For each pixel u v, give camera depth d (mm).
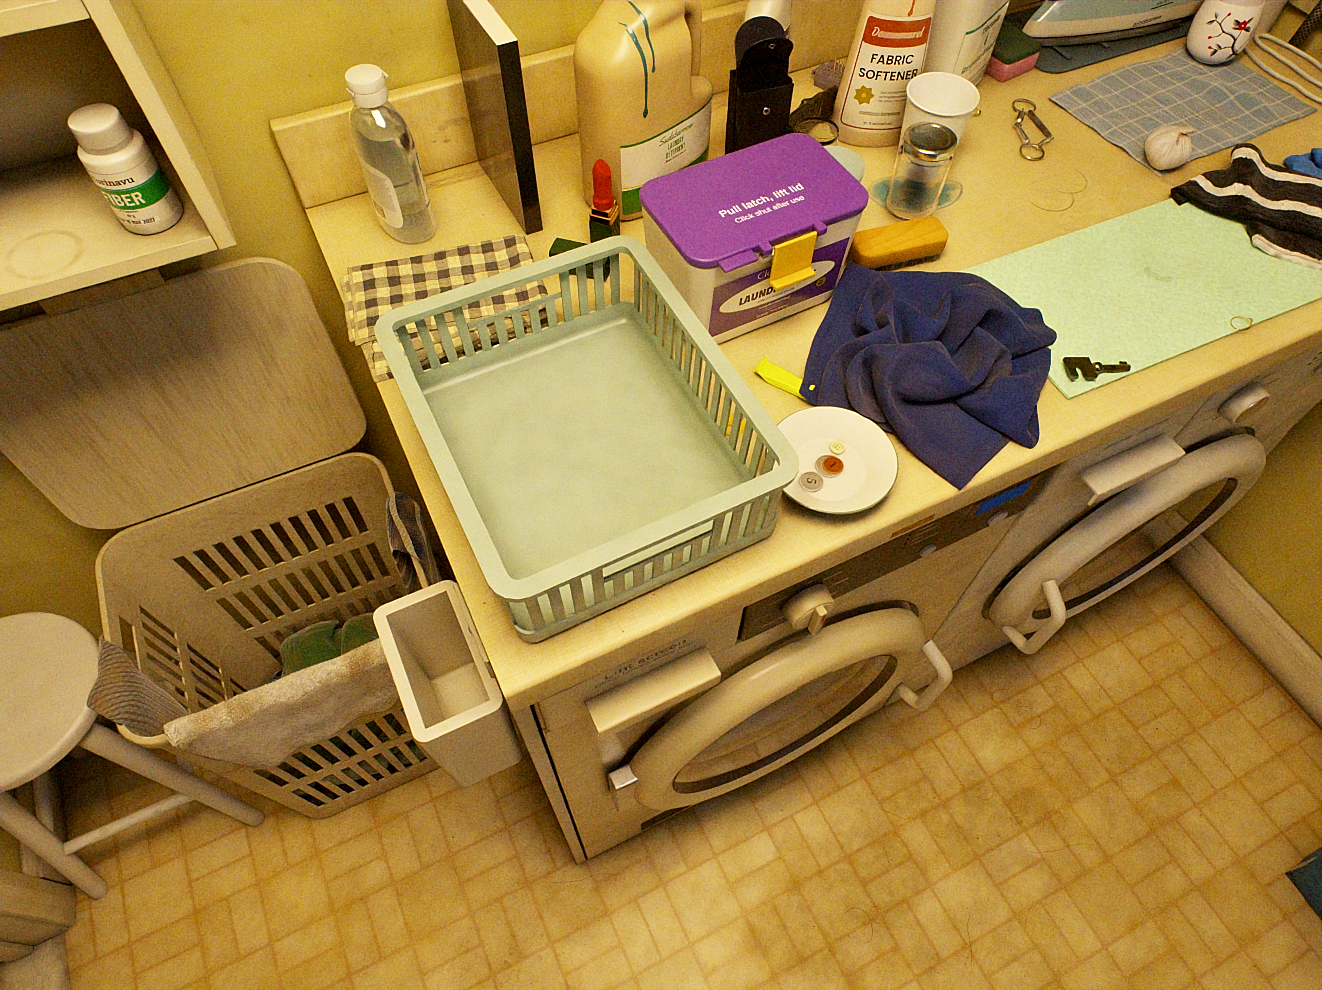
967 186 987
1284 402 1149
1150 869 1454
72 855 1313
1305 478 1446
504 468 761
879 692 1220
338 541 1341
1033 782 1530
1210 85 1090
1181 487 1089
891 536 769
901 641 1026
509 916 1400
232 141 873
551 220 945
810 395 802
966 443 783
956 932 1398
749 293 798
